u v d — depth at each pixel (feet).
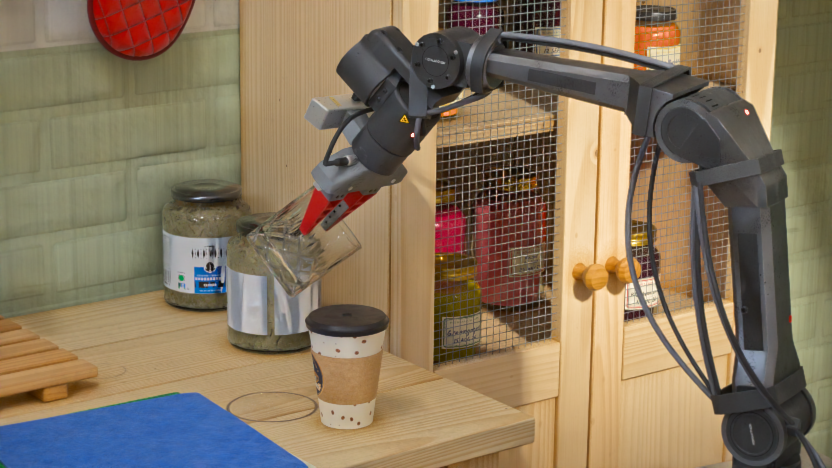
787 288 6.105
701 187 5.940
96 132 7.858
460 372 7.749
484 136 7.697
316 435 6.578
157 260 8.148
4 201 7.682
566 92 6.242
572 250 7.963
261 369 7.213
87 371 6.922
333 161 6.578
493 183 8.619
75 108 7.787
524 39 6.407
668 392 8.495
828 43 10.257
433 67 6.445
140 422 6.623
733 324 8.622
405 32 7.244
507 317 8.620
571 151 7.847
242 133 8.227
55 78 7.699
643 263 8.256
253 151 8.178
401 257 7.456
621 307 8.193
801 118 10.268
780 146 10.210
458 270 7.891
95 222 7.938
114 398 6.901
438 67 6.435
